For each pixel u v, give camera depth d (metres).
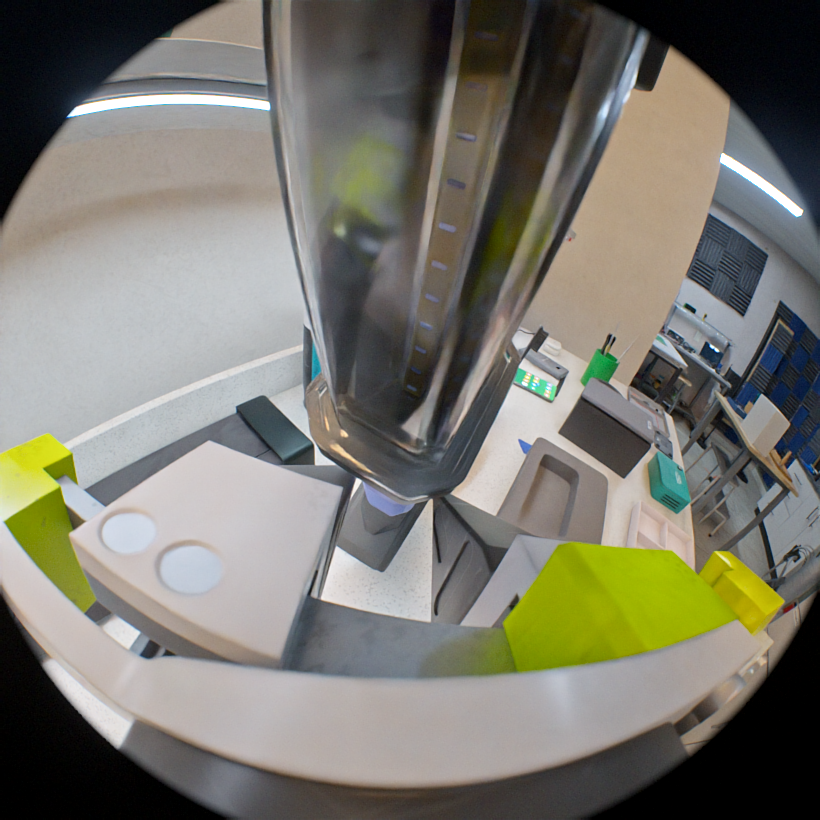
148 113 0.066
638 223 0.739
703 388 2.555
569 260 0.975
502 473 0.378
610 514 0.350
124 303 0.200
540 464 0.394
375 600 0.224
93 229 0.134
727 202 1.453
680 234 0.650
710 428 2.650
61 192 0.085
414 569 0.255
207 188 0.206
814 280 0.944
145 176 0.147
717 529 1.257
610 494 0.382
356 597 0.222
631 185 0.685
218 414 0.337
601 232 0.846
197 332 0.292
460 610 0.052
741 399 2.155
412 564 0.258
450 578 0.065
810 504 0.805
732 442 2.418
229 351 0.344
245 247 0.284
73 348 0.168
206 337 0.306
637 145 0.584
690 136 0.422
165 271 0.222
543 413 0.520
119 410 0.243
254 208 0.262
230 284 0.296
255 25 0.096
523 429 0.467
